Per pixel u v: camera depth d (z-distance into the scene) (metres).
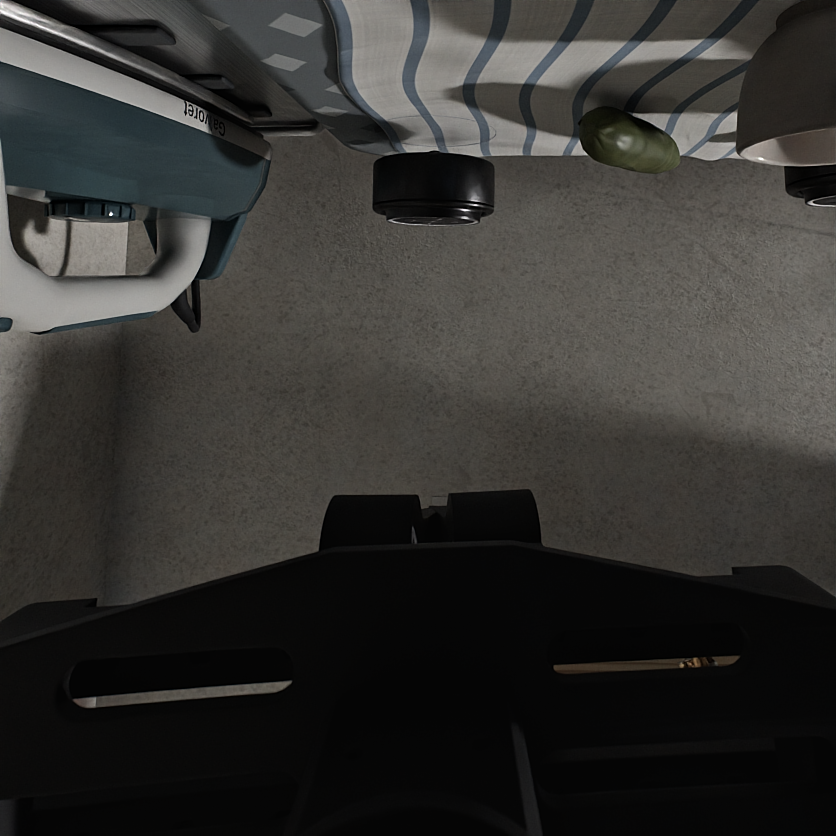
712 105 0.363
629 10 0.238
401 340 0.571
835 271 0.575
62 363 0.495
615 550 0.549
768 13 0.241
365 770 0.071
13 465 0.447
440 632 0.087
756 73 0.229
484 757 0.072
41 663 0.083
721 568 0.547
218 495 0.557
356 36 0.257
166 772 0.081
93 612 0.100
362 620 0.087
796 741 0.094
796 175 0.328
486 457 0.559
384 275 0.578
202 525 0.554
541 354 0.569
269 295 0.576
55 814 0.092
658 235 0.580
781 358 0.566
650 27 0.254
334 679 0.085
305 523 0.554
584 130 0.327
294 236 0.582
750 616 0.090
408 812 0.053
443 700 0.084
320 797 0.067
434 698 0.084
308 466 0.559
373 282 0.577
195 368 0.570
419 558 0.089
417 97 0.347
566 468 0.557
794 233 0.579
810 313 0.571
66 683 0.084
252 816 0.093
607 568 0.090
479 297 0.575
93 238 0.534
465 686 0.086
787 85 0.213
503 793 0.067
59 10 0.278
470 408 0.564
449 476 0.557
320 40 0.266
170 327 0.574
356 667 0.085
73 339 0.508
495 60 0.290
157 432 0.564
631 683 0.087
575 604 0.089
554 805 0.084
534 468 0.558
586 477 0.556
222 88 0.377
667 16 0.243
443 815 0.054
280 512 0.555
